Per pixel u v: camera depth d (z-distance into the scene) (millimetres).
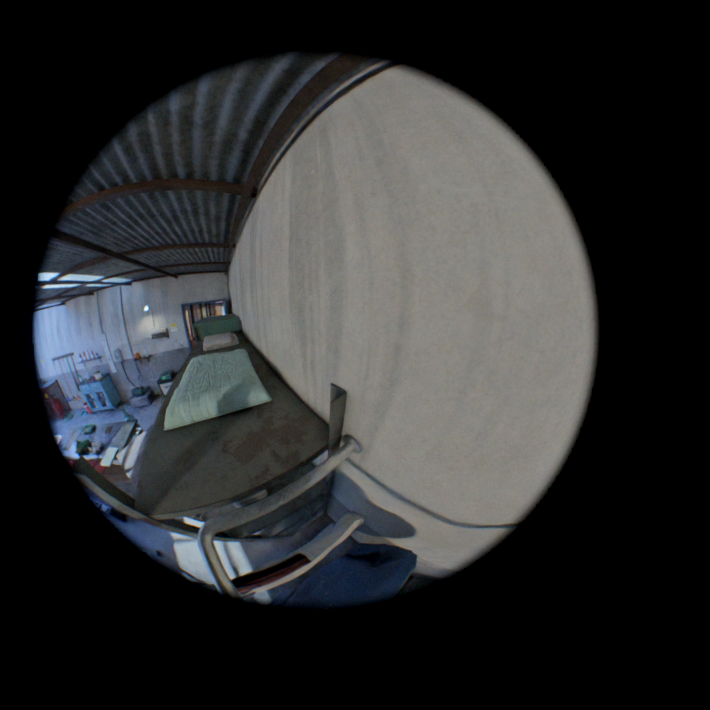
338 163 111
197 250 1070
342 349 186
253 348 723
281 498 94
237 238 970
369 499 167
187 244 817
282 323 338
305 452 180
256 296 522
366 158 82
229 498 81
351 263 148
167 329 1941
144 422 1001
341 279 165
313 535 361
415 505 80
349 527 88
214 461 132
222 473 116
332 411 175
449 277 73
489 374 53
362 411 170
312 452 180
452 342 79
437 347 90
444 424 81
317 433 222
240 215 530
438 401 89
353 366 174
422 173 53
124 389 1141
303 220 202
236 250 1035
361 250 133
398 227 94
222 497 78
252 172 255
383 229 106
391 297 119
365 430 169
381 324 133
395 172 70
